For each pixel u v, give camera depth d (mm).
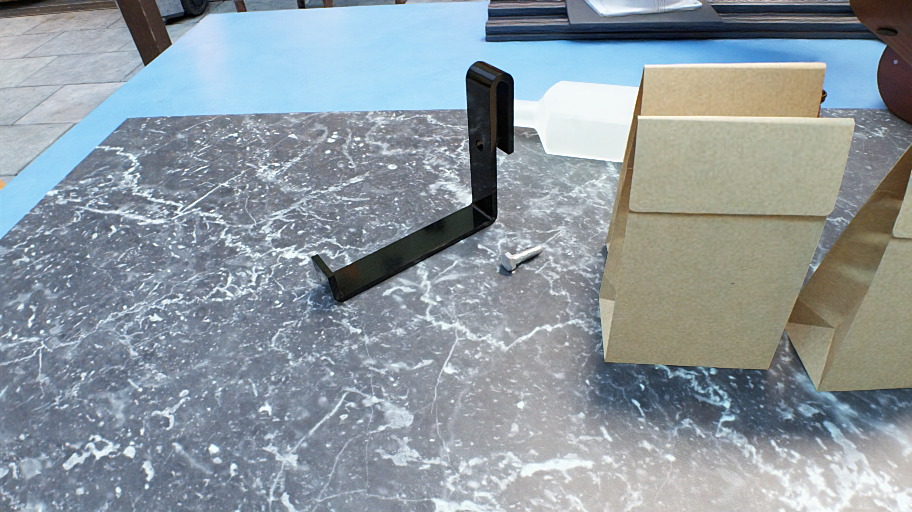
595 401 288
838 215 387
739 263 257
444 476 263
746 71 263
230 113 571
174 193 461
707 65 265
